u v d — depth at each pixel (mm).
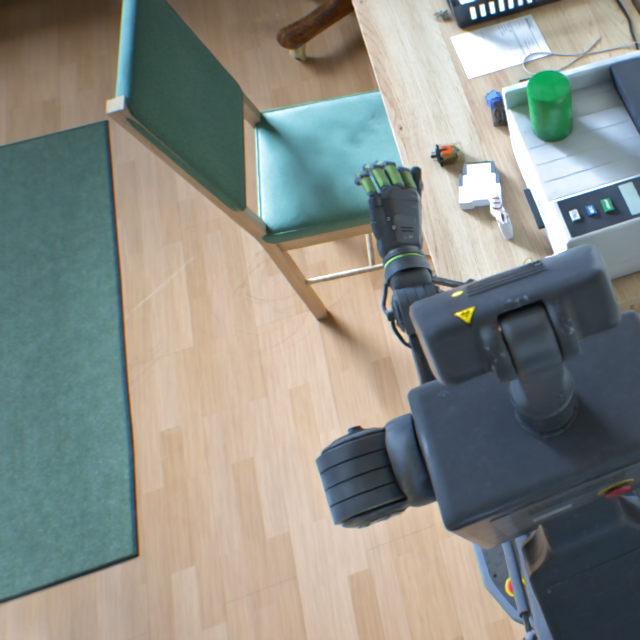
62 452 1801
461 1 1513
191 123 1321
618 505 864
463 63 1433
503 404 661
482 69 1426
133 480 1769
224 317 1987
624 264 1152
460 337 466
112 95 2379
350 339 1955
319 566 1678
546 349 470
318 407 1863
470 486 625
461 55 1444
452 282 911
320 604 1639
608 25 1486
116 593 1650
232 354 1934
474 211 1265
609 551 897
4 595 1643
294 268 1722
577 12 1505
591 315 485
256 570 1674
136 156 2256
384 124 1692
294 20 2547
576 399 662
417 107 1380
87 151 2259
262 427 1837
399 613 1630
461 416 656
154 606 1637
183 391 1884
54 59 2457
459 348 467
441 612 1631
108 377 1897
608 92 1201
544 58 1442
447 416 656
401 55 1446
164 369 1914
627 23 1489
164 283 2039
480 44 1458
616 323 494
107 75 2421
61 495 1751
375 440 677
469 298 493
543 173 1120
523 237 1239
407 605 1638
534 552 924
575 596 904
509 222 1208
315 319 1984
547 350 471
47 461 1791
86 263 2064
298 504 1745
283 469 1786
